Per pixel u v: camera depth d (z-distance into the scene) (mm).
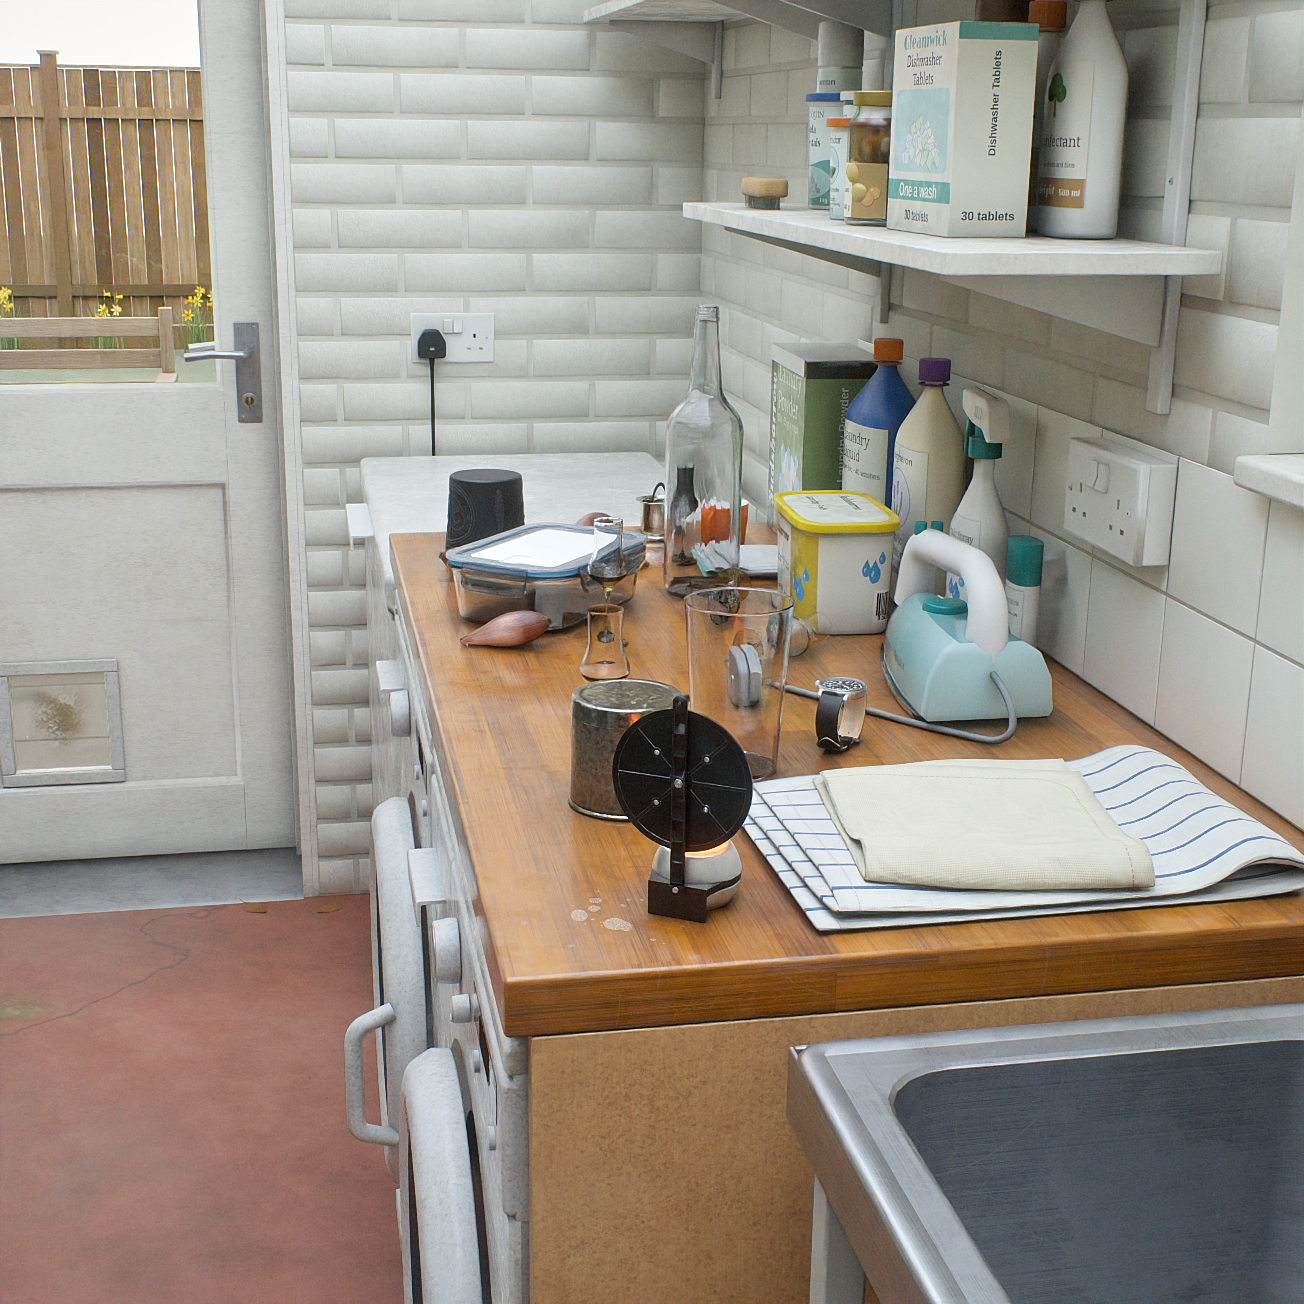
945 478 1905
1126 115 1527
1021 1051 1084
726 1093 1148
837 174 1835
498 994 1129
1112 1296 1128
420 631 1860
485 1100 1263
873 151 1714
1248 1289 1146
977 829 1287
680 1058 1135
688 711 1152
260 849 3667
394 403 3233
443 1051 1539
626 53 3147
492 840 1315
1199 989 1195
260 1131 2646
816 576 1845
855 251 1586
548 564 1851
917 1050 1084
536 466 3124
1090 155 1524
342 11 3042
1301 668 1342
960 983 1159
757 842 1293
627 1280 1172
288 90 3060
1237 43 1402
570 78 3140
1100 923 1189
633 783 1180
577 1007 1112
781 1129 1163
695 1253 1176
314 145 3091
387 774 2630
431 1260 1348
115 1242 2378
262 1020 2975
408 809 2056
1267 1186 1131
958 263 1372
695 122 3203
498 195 3170
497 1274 1270
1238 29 1400
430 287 3191
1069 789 1349
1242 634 1424
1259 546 1391
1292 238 1342
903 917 1181
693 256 3264
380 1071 2240
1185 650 1515
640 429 3331
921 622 1641
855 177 1722
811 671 1739
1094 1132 1098
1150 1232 1122
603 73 3151
